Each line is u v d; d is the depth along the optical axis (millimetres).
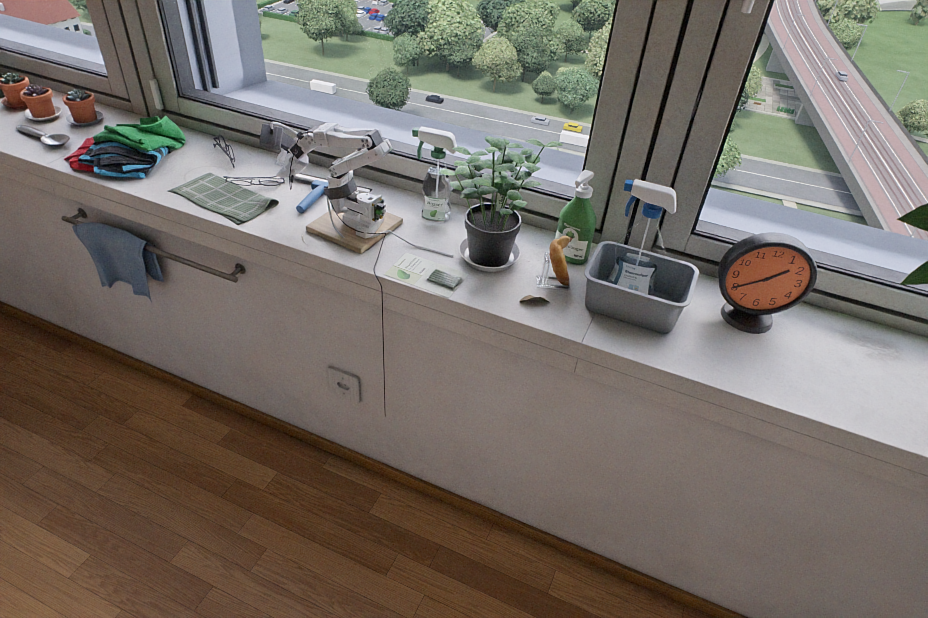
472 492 1646
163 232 1558
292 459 1781
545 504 1547
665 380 1154
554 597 1523
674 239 1362
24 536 1563
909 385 1148
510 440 1463
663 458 1295
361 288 1349
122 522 1607
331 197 1381
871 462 1073
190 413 1884
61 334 2082
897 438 1050
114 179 1538
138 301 1790
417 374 1466
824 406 1097
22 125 1696
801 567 1310
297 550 1576
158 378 1978
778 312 1227
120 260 1627
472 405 1448
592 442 1355
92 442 1786
